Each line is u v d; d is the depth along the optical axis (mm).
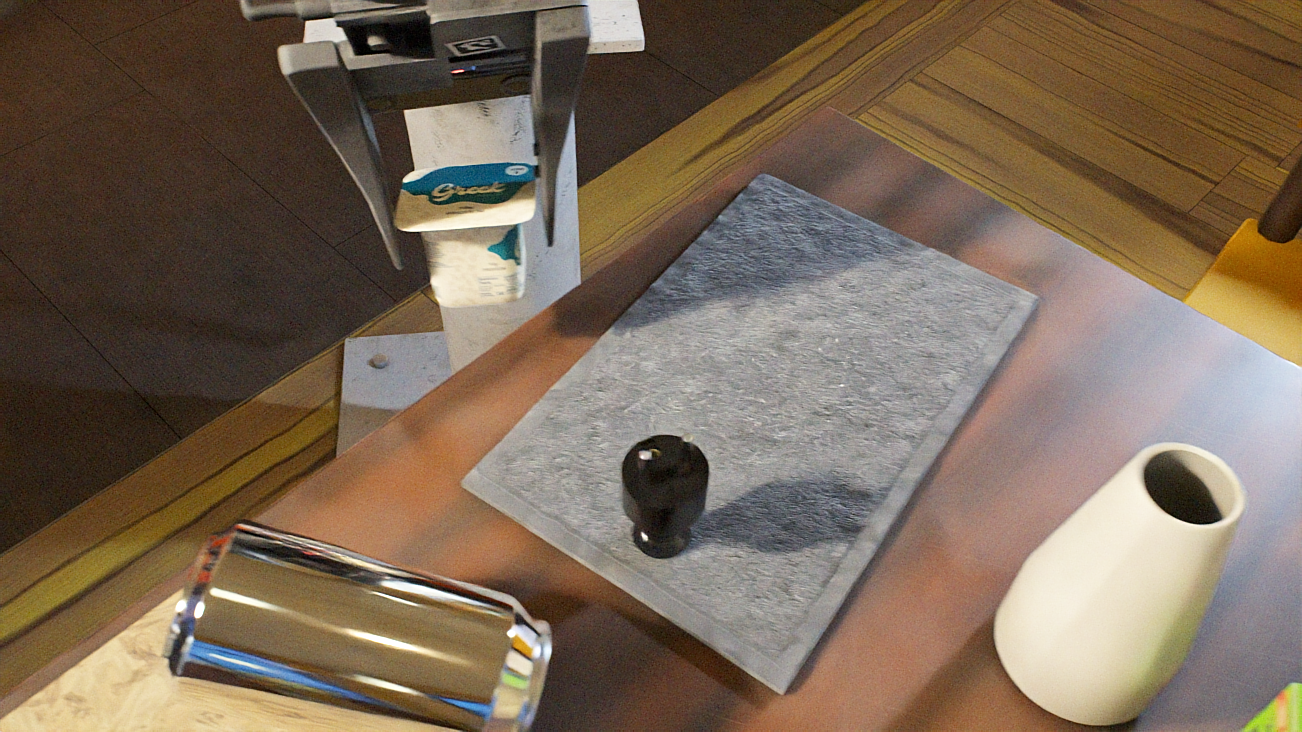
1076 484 534
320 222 1695
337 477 525
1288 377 578
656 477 465
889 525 512
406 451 535
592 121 1861
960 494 528
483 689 400
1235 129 1888
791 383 562
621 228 1705
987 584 499
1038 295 610
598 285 606
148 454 1426
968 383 564
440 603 409
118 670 462
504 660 405
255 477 1408
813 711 460
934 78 1957
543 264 1056
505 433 543
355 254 1655
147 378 1501
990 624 487
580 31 438
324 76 432
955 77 1960
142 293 1596
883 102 1912
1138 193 1783
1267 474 540
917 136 1858
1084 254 631
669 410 549
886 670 472
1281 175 1817
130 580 1316
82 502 1380
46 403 1472
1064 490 531
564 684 465
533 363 571
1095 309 605
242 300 1592
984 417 557
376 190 486
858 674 471
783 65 1970
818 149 682
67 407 1469
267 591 387
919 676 471
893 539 512
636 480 464
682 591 488
